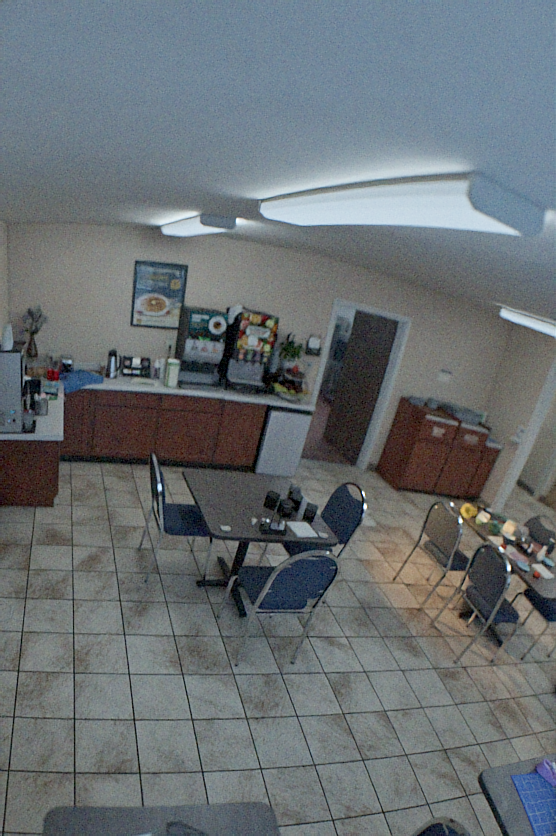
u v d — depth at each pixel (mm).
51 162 1274
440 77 282
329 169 870
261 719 2472
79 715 2517
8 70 523
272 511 2819
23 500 4220
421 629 3025
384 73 327
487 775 1317
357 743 2304
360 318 4908
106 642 2950
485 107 297
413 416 4484
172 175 1354
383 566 3663
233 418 4551
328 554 2176
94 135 925
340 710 2491
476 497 4896
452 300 3787
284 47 345
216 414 4550
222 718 2490
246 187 1359
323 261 3821
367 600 3292
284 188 1238
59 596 3291
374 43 270
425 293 3814
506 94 248
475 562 2591
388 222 1015
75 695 2624
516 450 4107
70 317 4475
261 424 4578
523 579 2355
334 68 361
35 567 3547
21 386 3088
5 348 2916
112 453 4890
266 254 3869
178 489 4603
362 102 435
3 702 2579
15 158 1211
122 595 3308
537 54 162
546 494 5212
